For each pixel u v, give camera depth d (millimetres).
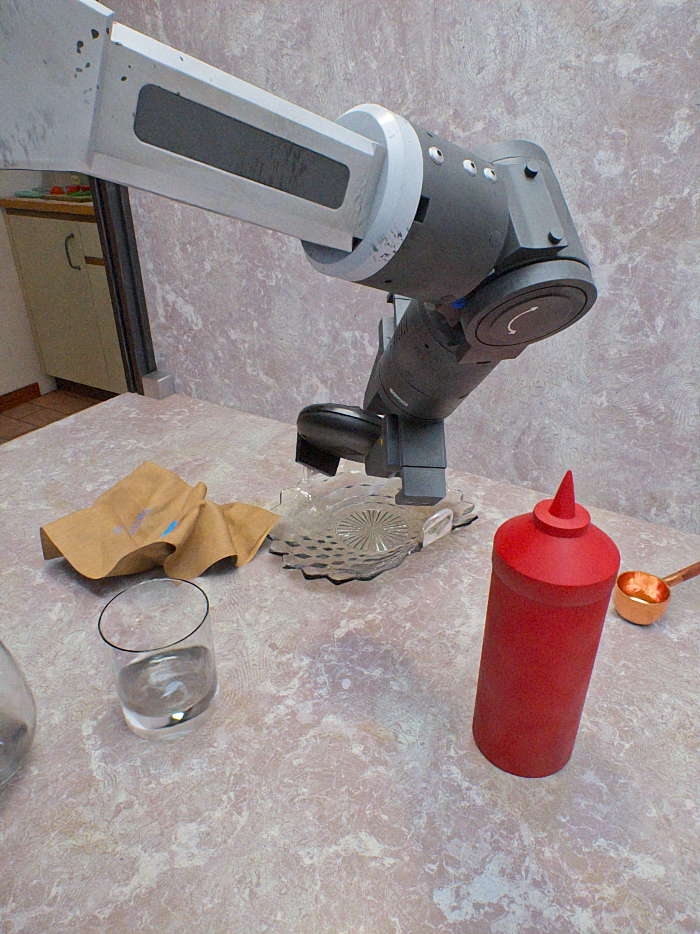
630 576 635
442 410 374
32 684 550
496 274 254
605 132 623
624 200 639
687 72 570
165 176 166
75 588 662
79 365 2915
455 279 239
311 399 965
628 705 528
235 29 780
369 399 473
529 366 763
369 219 208
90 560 655
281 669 565
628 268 662
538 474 817
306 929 384
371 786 466
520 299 257
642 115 601
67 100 142
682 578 625
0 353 2880
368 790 463
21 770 478
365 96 731
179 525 642
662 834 433
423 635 601
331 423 454
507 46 636
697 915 389
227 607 636
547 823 441
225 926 385
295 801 456
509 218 245
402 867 415
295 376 962
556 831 436
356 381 907
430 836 433
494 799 457
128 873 412
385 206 204
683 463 716
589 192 652
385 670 563
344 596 650
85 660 574
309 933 382
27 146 141
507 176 253
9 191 2741
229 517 742
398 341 346
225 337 1005
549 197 253
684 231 623
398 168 201
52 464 897
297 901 397
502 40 636
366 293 839
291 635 601
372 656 578
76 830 437
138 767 480
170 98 159
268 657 577
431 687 546
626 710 524
